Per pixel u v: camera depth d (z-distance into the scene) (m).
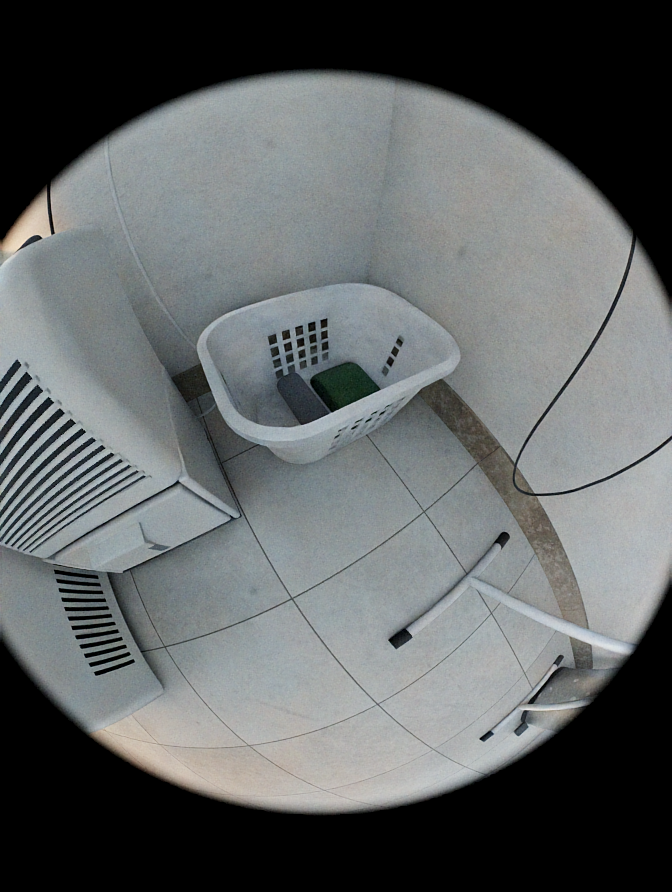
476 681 0.250
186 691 0.232
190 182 0.166
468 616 0.350
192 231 0.259
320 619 0.361
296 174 0.236
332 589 0.392
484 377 0.422
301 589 0.389
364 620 0.361
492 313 0.328
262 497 0.475
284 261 0.418
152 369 0.239
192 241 0.277
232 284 0.405
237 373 0.475
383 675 0.294
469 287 0.338
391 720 0.221
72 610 0.156
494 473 0.487
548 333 0.242
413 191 0.267
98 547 0.199
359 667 0.307
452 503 0.481
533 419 0.347
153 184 0.129
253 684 0.274
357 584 0.397
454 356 0.369
